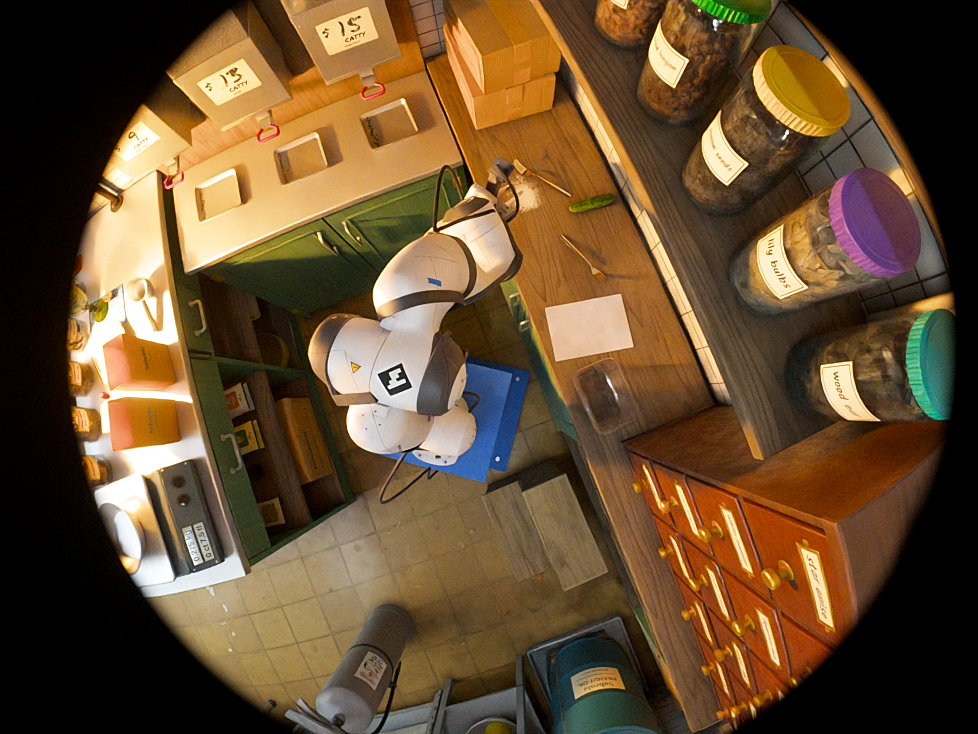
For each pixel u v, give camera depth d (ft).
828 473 1.279
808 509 1.124
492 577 5.568
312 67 3.227
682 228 1.596
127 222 3.436
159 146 2.592
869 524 0.923
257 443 4.331
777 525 1.276
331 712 3.442
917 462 0.954
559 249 3.435
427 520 5.682
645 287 3.387
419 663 5.379
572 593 5.532
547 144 3.577
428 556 5.609
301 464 4.836
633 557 3.080
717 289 1.560
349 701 3.498
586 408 3.246
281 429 4.548
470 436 2.622
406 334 1.647
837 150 1.426
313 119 3.705
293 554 5.599
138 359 2.831
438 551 5.620
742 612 1.828
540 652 5.390
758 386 1.506
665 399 3.255
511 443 5.793
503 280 2.482
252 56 2.317
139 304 3.313
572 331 3.333
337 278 5.040
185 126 2.730
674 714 4.580
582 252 3.431
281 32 2.758
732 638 2.093
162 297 3.320
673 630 2.991
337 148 3.654
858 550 0.914
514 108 3.456
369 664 4.098
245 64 2.348
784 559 1.288
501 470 5.740
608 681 4.305
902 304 1.388
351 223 3.960
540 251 3.433
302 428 5.092
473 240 2.502
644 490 3.020
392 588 5.541
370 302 6.133
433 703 5.028
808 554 1.127
